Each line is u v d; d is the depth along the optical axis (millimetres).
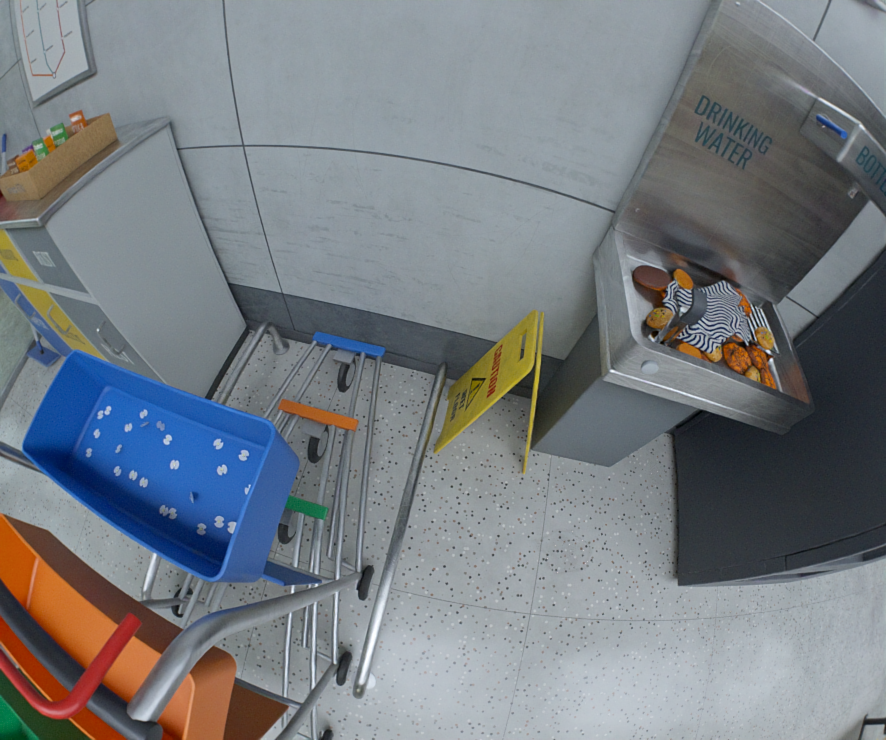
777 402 557
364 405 1381
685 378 577
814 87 268
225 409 373
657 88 460
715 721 807
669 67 414
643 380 616
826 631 981
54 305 707
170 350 977
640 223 686
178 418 465
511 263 939
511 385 891
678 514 1307
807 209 482
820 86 258
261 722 380
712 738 760
